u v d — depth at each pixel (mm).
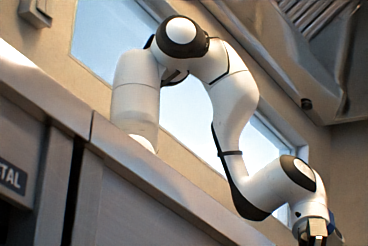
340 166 3759
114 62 4376
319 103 3534
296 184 2111
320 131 3741
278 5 3092
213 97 2204
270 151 5158
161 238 1166
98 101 2374
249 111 2200
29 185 953
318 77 3422
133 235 1111
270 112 3375
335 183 3739
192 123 4908
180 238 1207
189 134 5032
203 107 4732
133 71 2147
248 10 3020
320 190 2172
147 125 2117
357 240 3593
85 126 1022
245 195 2152
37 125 980
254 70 3259
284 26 3149
